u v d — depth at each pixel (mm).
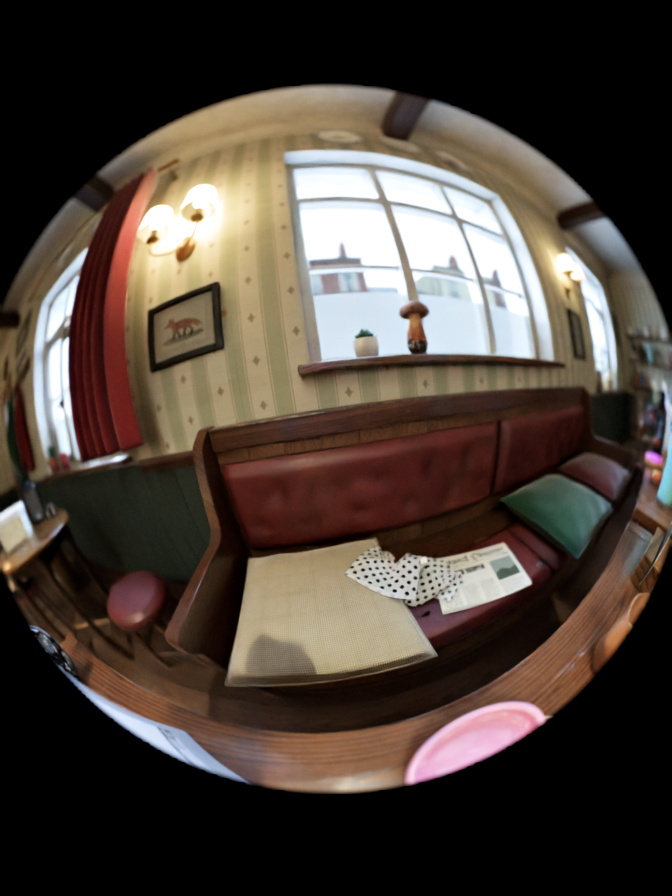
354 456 571
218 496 543
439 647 298
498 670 277
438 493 632
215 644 280
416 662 225
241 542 618
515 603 309
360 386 636
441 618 351
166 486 655
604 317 694
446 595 406
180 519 693
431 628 333
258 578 452
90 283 249
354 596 372
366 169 455
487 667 318
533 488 562
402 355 556
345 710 311
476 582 410
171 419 601
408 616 325
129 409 438
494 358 577
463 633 301
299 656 246
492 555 476
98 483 616
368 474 589
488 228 565
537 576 329
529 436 630
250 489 567
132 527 686
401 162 378
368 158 380
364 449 581
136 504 661
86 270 229
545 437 646
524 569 375
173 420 602
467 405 593
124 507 658
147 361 539
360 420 574
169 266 455
